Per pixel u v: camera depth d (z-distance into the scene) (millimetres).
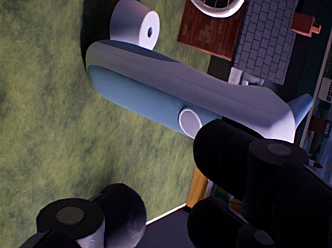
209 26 377
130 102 260
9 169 239
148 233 1935
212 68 487
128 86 251
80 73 276
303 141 1999
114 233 111
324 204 77
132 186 397
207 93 225
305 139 2025
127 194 121
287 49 379
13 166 242
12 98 226
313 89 1971
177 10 377
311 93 1976
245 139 104
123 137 354
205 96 224
